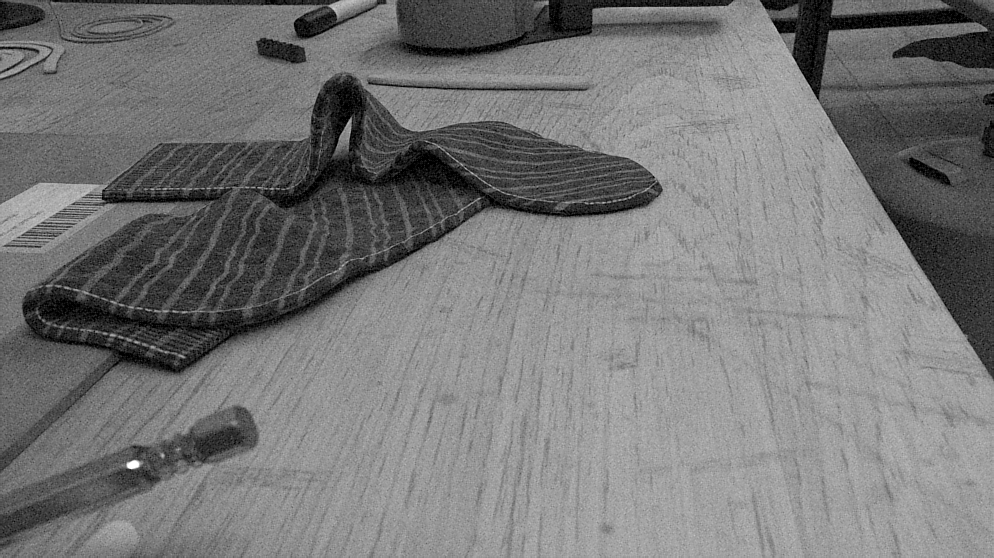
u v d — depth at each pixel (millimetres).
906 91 3090
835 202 393
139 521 234
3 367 295
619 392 273
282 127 529
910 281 327
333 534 225
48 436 269
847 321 304
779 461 242
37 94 606
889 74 3281
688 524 222
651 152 463
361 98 402
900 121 2826
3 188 440
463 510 230
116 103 584
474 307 325
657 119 511
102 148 489
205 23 802
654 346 296
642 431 256
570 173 426
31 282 349
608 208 394
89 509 181
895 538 216
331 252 346
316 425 266
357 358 298
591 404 268
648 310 317
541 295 331
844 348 290
